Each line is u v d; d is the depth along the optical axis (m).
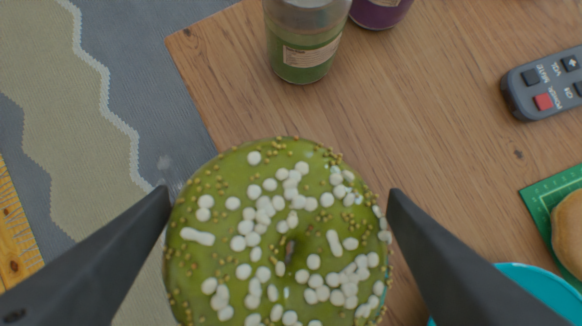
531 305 0.066
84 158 0.754
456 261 0.080
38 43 0.798
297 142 0.124
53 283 0.070
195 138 0.760
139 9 0.808
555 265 0.291
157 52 0.793
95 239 0.087
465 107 0.312
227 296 0.101
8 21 0.806
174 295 0.107
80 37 0.800
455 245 0.086
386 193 0.301
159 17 0.805
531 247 0.293
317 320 0.113
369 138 0.309
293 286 0.119
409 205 0.110
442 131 0.309
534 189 0.297
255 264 0.110
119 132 0.764
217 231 0.108
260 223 0.108
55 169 0.751
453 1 0.328
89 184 0.746
